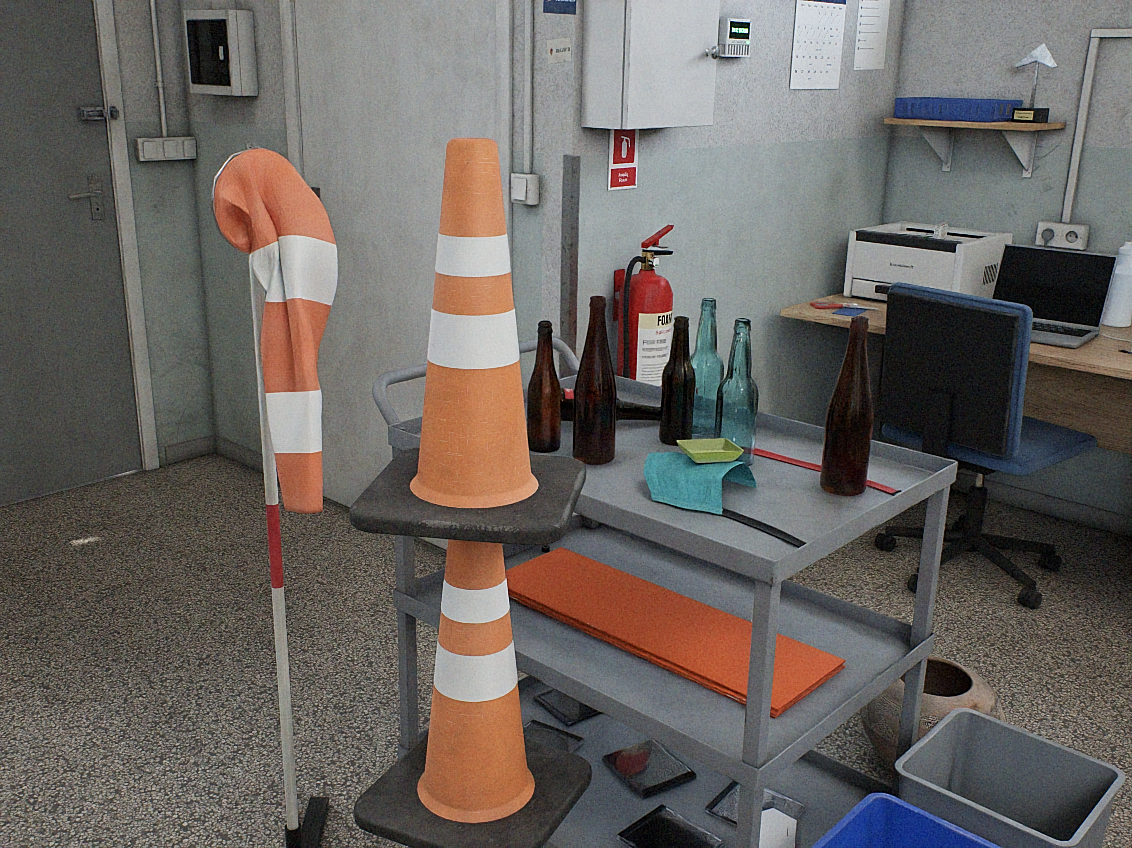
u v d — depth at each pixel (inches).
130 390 159.40
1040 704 107.63
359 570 132.77
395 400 138.56
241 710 103.79
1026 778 73.79
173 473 162.56
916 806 69.07
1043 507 154.13
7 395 146.91
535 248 116.51
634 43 104.73
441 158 123.44
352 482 148.81
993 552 131.48
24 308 146.05
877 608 126.08
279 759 96.65
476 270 52.20
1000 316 114.76
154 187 155.32
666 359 118.33
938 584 132.35
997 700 93.28
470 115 118.93
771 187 138.02
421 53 122.01
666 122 110.80
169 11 151.49
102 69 146.62
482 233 51.95
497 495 54.73
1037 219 146.66
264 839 86.75
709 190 128.61
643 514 66.50
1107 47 136.82
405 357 135.37
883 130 155.68
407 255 130.99
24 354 147.35
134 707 103.97
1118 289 132.38
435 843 58.18
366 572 132.28
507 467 54.83
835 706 70.10
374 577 131.04
